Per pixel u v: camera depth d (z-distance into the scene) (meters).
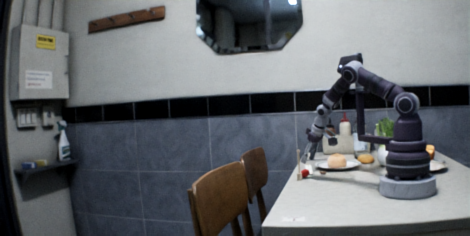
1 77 1.722
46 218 2.054
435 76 1.816
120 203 2.247
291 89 1.983
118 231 2.268
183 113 2.111
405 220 0.749
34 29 1.850
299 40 1.956
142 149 2.184
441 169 1.246
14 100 1.801
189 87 2.102
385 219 0.773
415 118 0.937
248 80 2.028
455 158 1.810
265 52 1.999
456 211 0.754
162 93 2.140
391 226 0.745
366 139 1.261
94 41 2.226
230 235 2.102
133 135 2.191
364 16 1.875
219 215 1.160
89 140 2.268
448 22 1.776
